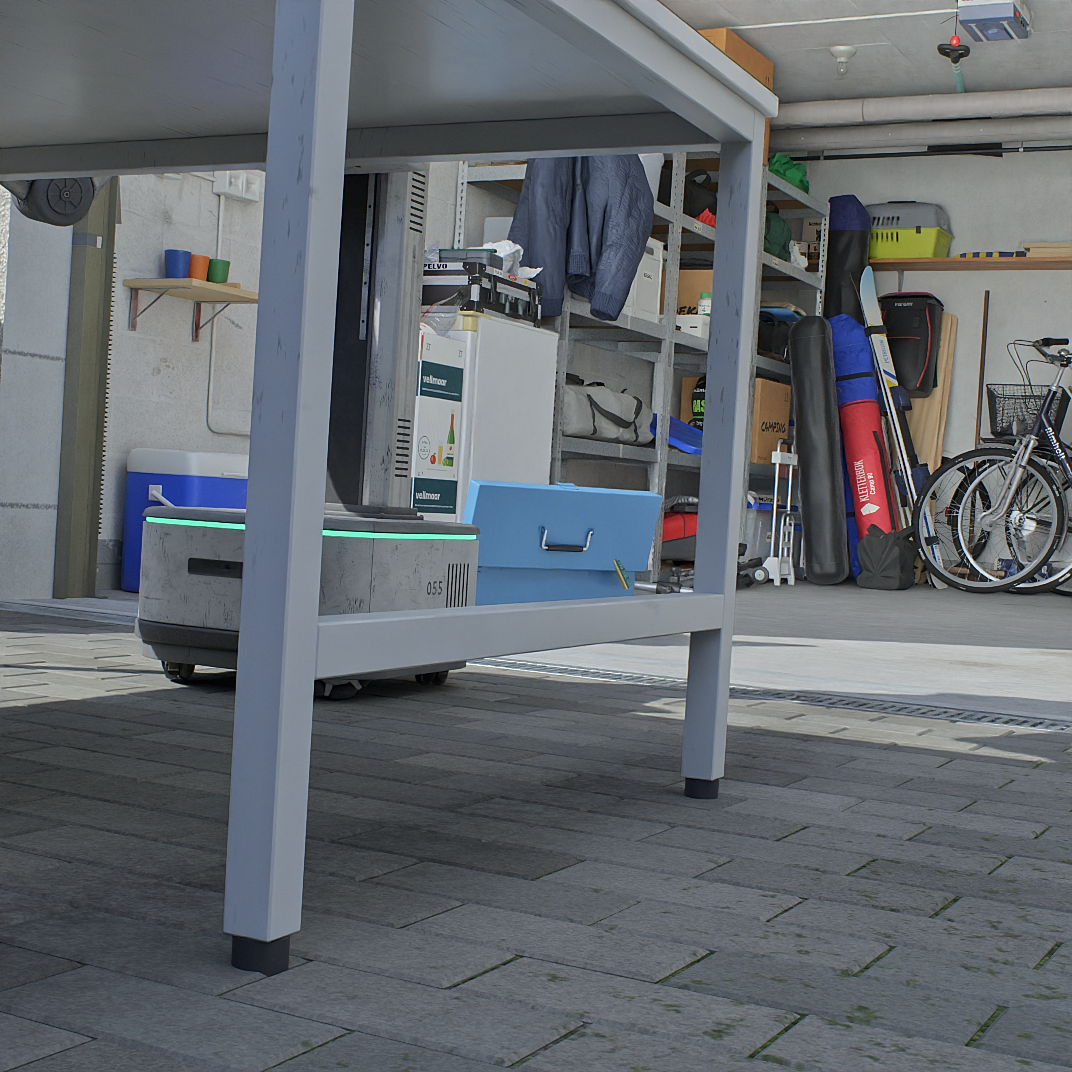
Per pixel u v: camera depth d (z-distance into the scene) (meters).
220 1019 0.936
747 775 1.929
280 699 1.023
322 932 1.133
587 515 3.741
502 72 1.655
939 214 8.432
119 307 4.351
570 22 1.343
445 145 1.897
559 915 1.224
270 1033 0.917
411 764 1.868
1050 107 7.020
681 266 7.099
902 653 3.873
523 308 5.110
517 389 5.048
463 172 5.765
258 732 1.030
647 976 1.076
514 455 5.059
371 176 2.590
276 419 1.025
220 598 2.377
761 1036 0.968
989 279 8.558
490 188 5.970
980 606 6.440
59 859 1.312
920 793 1.875
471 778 1.794
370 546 2.332
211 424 4.689
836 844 1.553
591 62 1.597
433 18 1.480
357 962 1.065
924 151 7.930
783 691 2.877
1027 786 1.975
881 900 1.330
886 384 8.059
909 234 8.433
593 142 1.815
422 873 1.333
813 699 2.790
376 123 1.919
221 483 4.321
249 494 1.034
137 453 4.317
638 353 7.186
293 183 1.020
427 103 1.806
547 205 5.333
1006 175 8.519
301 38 1.018
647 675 3.011
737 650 3.676
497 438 4.959
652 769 1.931
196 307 4.609
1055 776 2.066
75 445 3.932
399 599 2.382
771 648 3.788
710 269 7.051
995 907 1.332
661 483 6.383
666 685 2.859
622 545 3.821
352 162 1.973
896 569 7.415
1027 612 6.190
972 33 6.238
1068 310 8.370
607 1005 1.008
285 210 1.023
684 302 7.078
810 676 3.122
